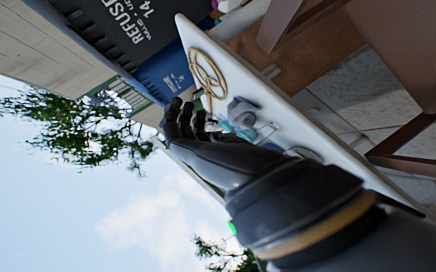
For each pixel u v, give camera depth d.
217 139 0.166
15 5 0.844
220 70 0.374
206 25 1.047
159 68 1.012
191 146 0.093
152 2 0.634
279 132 0.424
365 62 0.622
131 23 0.655
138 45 0.764
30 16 0.911
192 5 0.755
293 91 1.084
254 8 0.369
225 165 0.056
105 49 0.682
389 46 0.286
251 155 0.057
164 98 1.359
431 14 0.224
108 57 0.707
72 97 1.585
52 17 0.484
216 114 0.884
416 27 0.244
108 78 1.628
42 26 0.979
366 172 0.293
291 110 0.305
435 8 0.218
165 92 1.295
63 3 0.481
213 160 0.060
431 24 0.232
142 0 0.605
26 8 0.874
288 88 1.096
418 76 0.291
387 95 0.663
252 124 0.435
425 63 0.270
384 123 0.779
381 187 0.292
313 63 0.795
